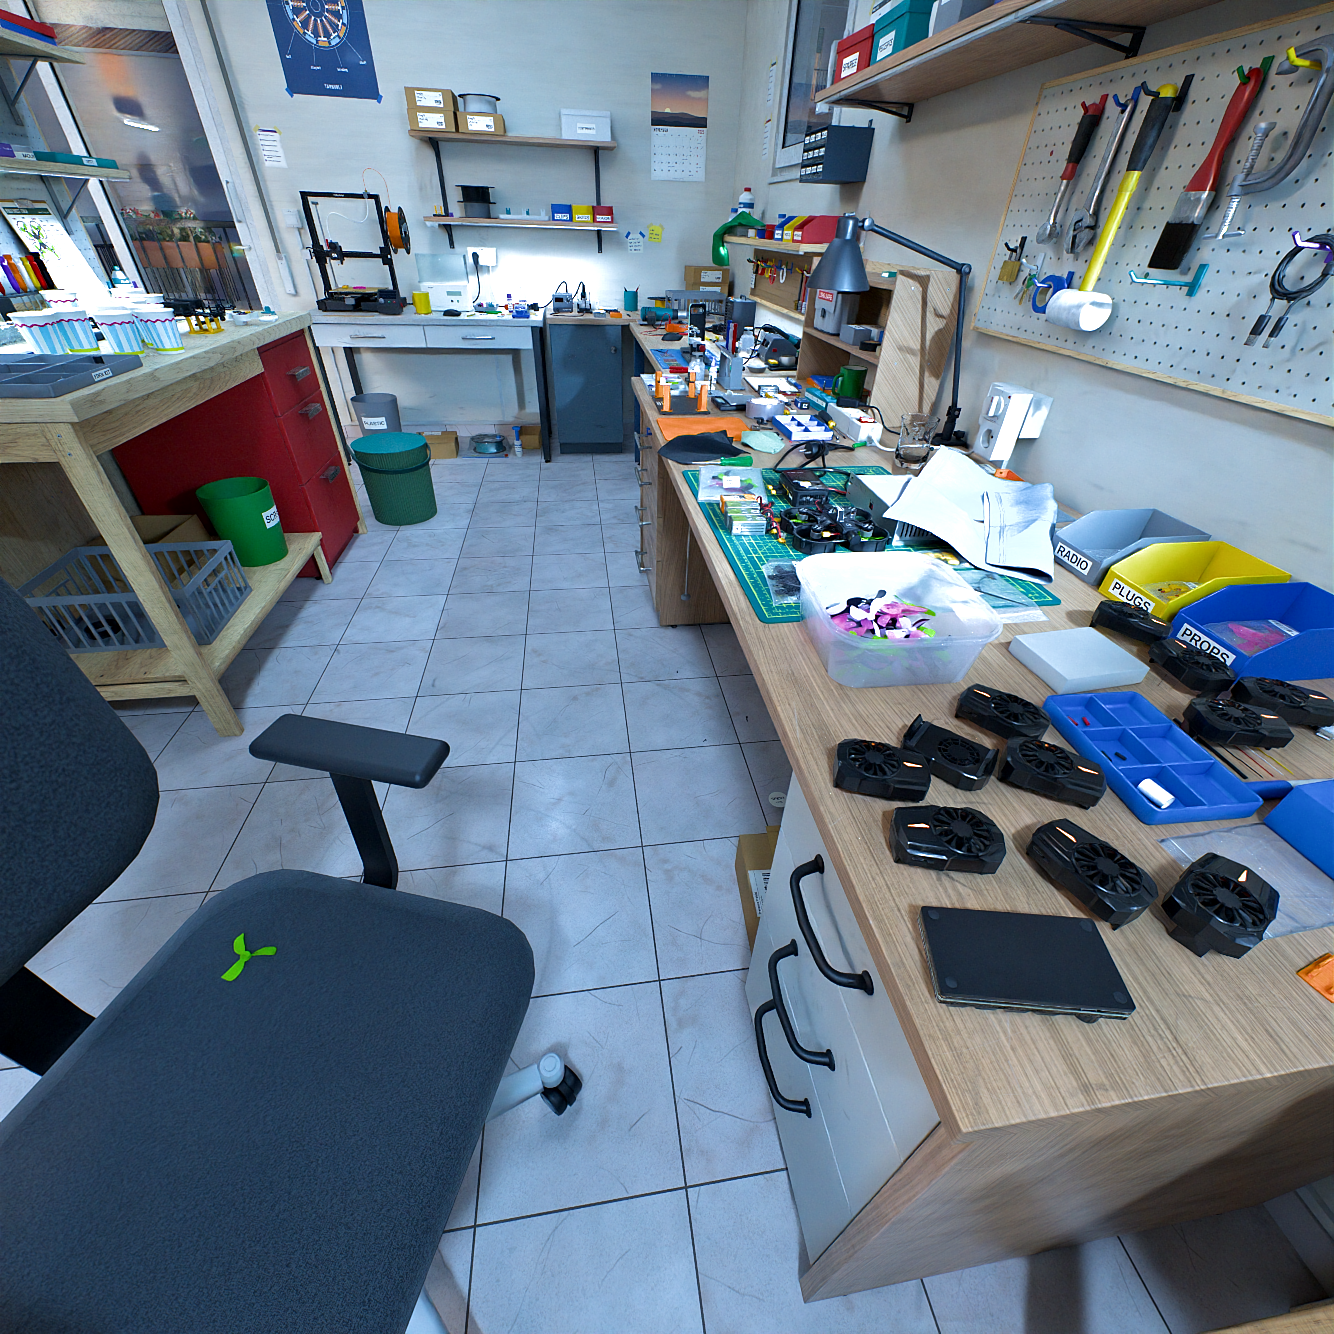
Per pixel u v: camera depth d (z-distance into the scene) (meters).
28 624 0.551
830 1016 0.649
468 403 3.789
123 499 2.041
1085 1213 0.662
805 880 0.701
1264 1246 0.858
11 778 0.542
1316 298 0.753
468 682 1.838
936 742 0.577
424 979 0.676
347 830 1.385
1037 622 0.806
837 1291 0.759
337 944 0.706
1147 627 0.741
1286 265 0.755
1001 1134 0.361
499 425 3.882
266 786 1.483
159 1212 0.513
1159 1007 0.405
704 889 1.291
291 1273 0.486
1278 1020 0.401
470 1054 0.618
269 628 2.041
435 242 3.283
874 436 1.425
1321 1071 0.386
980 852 0.458
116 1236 0.501
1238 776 0.584
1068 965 0.394
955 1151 0.409
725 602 0.852
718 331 2.870
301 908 0.741
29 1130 0.556
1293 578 0.816
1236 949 0.413
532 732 1.669
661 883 1.300
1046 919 0.420
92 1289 0.476
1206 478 0.921
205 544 1.742
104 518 1.241
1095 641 0.726
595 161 3.168
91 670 1.513
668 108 3.091
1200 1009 0.405
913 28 1.263
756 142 2.900
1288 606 0.782
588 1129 0.944
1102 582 0.895
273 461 2.043
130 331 1.398
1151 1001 0.408
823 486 1.094
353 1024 0.637
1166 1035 0.391
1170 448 0.974
